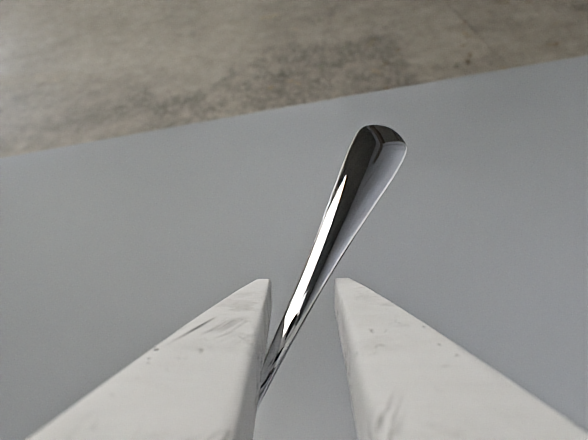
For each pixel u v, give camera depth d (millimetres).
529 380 262
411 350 91
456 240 338
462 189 372
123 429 66
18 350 319
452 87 474
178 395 75
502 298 300
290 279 332
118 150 470
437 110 450
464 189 372
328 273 140
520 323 287
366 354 90
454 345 93
